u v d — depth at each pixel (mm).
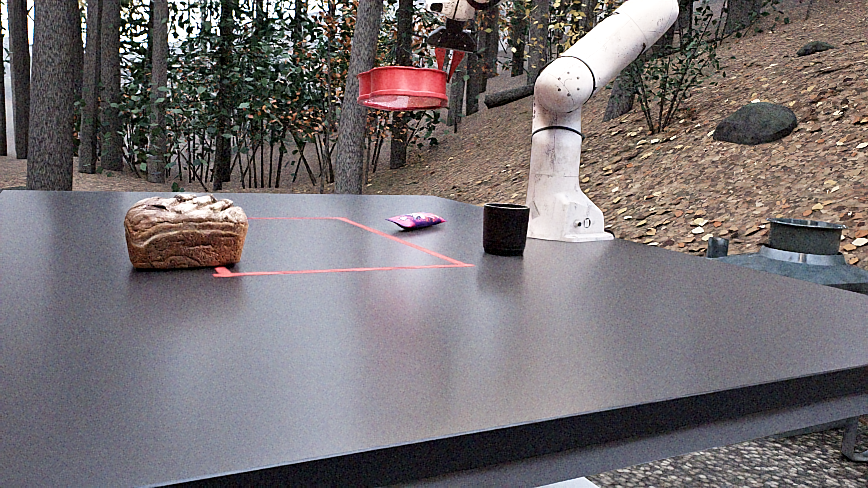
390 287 987
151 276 966
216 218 1022
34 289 859
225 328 745
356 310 851
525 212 1299
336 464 475
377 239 1411
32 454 448
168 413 523
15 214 1456
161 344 680
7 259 1020
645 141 8026
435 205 2143
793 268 2577
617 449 612
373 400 571
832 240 2625
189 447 471
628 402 601
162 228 980
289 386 591
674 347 774
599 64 1481
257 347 688
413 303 902
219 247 1037
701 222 5919
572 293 1018
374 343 724
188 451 465
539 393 609
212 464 449
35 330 700
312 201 2048
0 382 562
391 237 1447
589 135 9392
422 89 1870
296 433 502
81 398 541
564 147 1530
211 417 520
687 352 758
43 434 477
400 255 1245
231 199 1974
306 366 642
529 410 570
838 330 894
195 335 715
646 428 610
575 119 1584
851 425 2434
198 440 482
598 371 678
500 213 1288
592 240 1571
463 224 1729
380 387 601
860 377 751
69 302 810
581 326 839
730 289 1117
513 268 1186
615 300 989
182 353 658
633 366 699
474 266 1183
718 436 673
